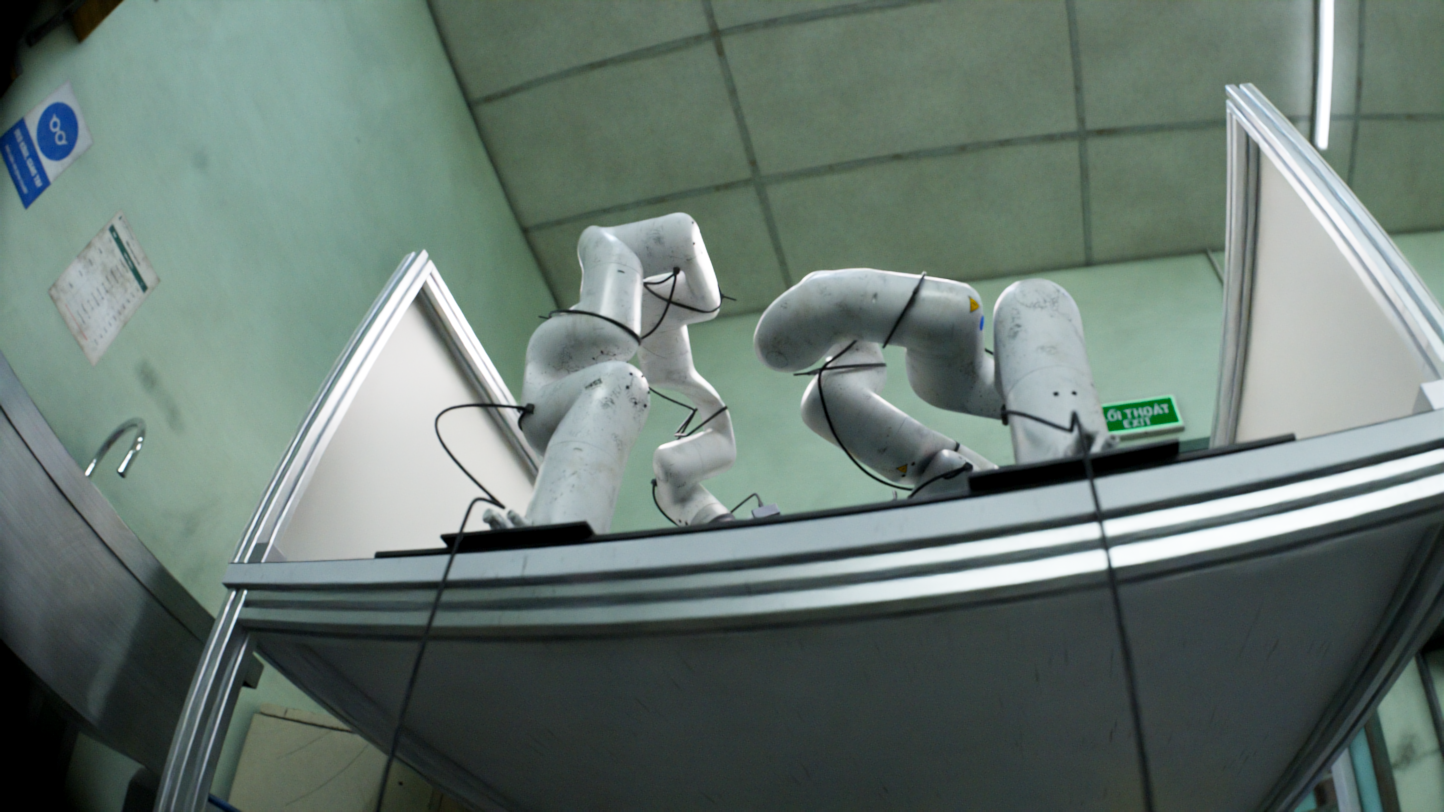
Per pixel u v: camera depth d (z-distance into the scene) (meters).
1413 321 0.658
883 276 0.950
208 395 1.469
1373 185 2.836
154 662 0.715
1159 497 0.603
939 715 0.859
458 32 2.567
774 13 2.565
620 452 0.921
